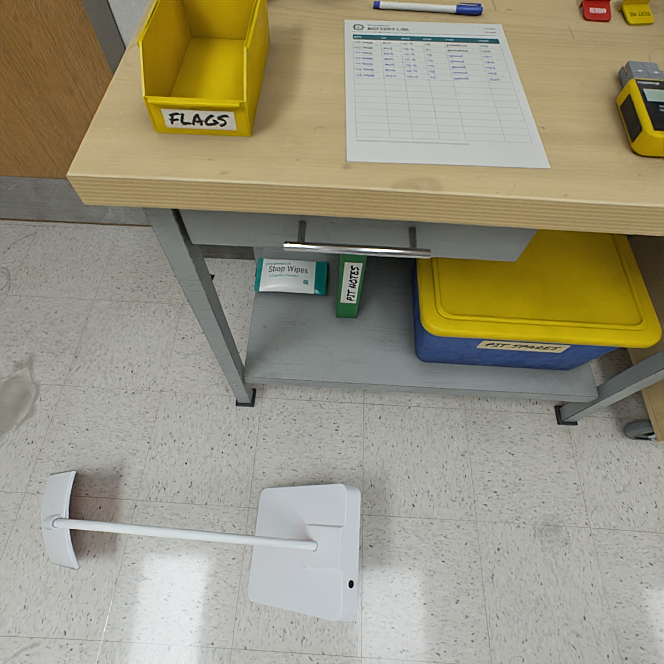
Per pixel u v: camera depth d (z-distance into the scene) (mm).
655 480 1156
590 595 1027
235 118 429
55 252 1488
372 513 1107
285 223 534
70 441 1181
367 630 988
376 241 554
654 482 1153
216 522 1091
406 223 521
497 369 1086
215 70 499
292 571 918
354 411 1235
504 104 481
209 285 720
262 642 974
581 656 972
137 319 1366
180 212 526
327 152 439
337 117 466
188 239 598
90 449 1172
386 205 434
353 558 846
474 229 522
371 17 566
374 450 1183
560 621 1002
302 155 436
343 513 873
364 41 537
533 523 1100
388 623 995
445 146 445
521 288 901
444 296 888
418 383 1065
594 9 572
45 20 933
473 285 902
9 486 1124
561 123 468
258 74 466
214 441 1188
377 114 468
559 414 1226
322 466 1161
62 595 1012
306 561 885
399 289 1196
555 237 969
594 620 1004
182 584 1025
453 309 873
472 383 1067
